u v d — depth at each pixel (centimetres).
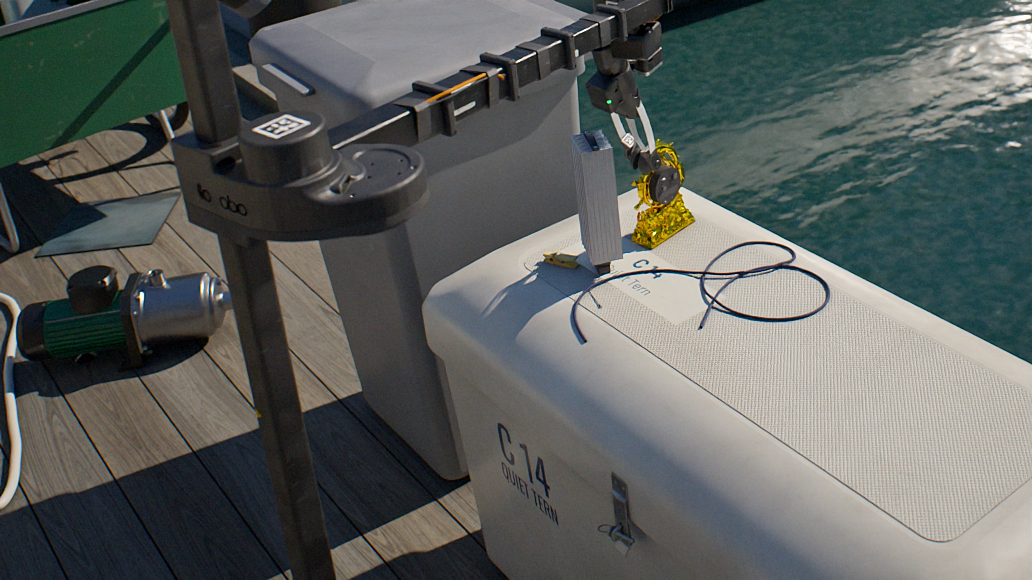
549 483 187.5
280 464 140.3
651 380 170.0
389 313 230.7
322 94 211.8
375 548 228.4
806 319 180.5
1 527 239.6
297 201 121.7
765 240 203.0
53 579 226.0
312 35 229.3
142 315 284.0
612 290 190.8
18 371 288.0
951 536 139.2
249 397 273.5
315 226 122.7
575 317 184.5
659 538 160.1
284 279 319.3
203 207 128.6
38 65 324.6
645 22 178.2
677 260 197.9
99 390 279.2
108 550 232.1
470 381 195.0
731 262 196.3
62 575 226.8
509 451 196.2
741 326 179.8
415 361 229.4
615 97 185.5
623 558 175.0
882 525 141.8
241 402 272.0
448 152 219.3
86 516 241.0
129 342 283.8
